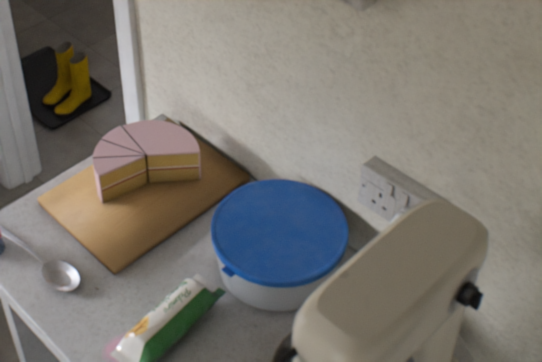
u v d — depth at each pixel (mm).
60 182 1666
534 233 1131
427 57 1157
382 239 1056
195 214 1559
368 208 1406
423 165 1255
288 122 1481
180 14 1603
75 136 3121
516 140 1091
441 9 1101
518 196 1128
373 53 1239
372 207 1344
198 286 1357
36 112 3242
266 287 1427
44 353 1855
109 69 3444
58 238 1546
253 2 1413
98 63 3482
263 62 1463
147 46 1753
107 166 1563
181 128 1638
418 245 1043
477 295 1025
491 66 1074
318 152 1450
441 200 1107
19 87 2734
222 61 1561
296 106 1443
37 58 3530
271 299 1406
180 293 1348
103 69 3447
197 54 1617
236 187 1616
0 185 2931
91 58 3513
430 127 1210
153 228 1530
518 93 1056
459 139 1174
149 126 1649
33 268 1490
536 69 1018
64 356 1337
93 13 3790
